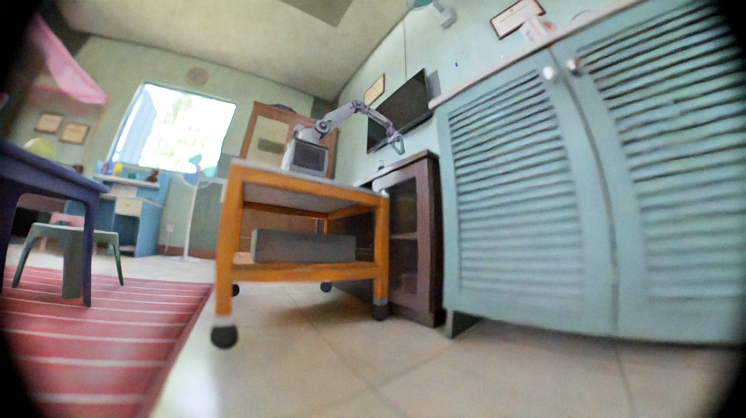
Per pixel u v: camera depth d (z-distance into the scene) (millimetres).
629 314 173
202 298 615
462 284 468
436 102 604
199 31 1444
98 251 890
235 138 2140
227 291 363
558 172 318
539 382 239
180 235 1629
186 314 442
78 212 795
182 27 1314
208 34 1522
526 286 341
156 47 1406
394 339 503
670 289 131
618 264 205
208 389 205
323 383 292
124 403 105
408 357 402
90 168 999
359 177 1888
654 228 165
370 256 829
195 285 762
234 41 1722
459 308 458
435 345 456
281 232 545
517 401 210
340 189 609
